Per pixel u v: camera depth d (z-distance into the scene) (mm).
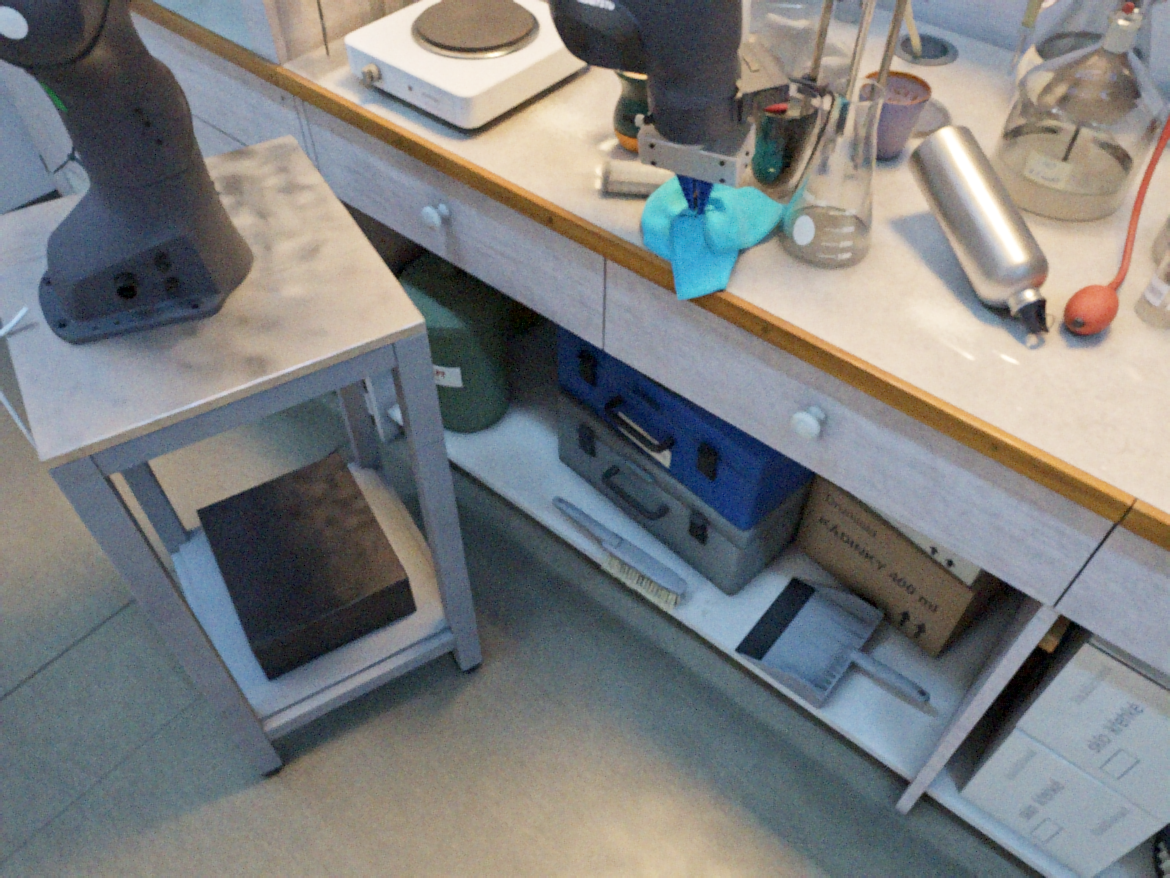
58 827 1400
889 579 1481
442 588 1373
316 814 1416
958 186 954
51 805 1421
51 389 908
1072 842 1245
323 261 1043
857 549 1506
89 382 915
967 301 975
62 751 1477
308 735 1498
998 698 1454
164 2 1421
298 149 1193
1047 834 1271
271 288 1011
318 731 1503
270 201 1118
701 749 1488
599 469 1662
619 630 1629
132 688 1549
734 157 893
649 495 1578
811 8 1427
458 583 1359
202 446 1899
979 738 1411
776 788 1448
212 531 1452
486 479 1734
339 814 1416
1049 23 1314
